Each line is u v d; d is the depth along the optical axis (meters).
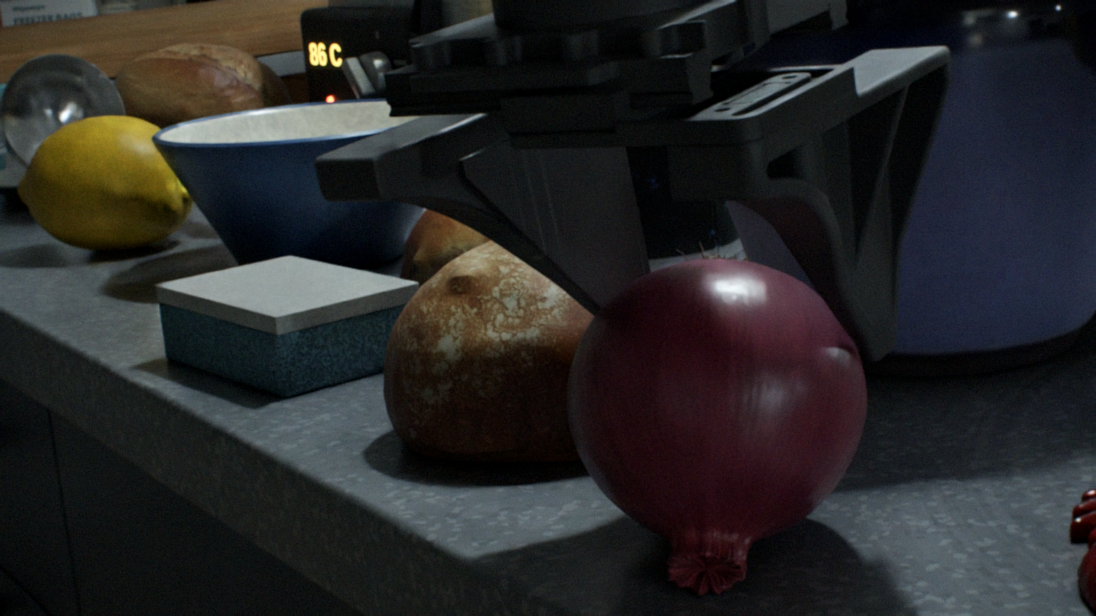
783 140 0.352
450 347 0.533
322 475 0.542
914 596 0.417
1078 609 0.402
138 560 0.790
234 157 0.793
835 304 0.423
